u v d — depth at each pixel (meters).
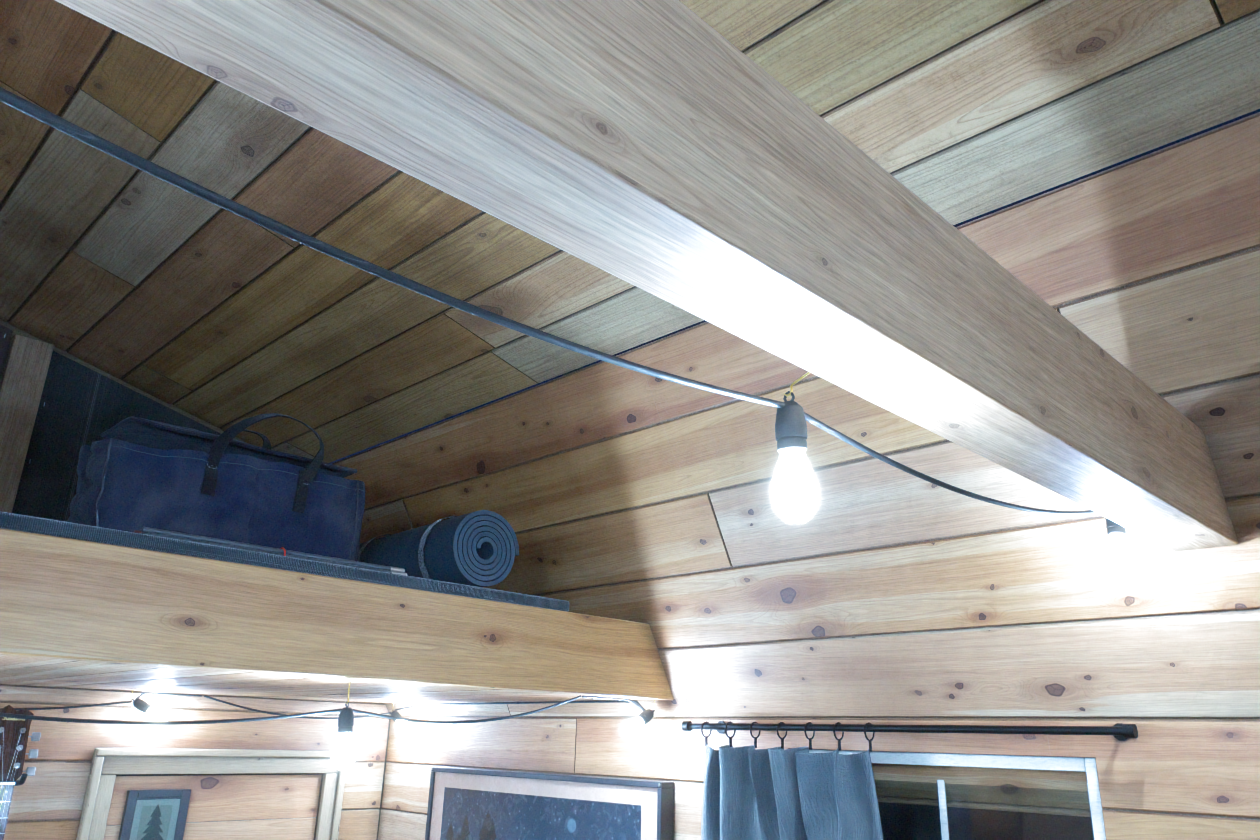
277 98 0.442
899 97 1.283
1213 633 1.372
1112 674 1.481
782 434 0.764
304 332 2.189
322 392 2.445
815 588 1.812
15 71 1.594
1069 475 1.013
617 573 2.159
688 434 1.928
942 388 0.777
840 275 0.649
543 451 2.226
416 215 1.721
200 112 1.592
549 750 2.424
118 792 2.408
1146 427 1.116
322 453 1.912
